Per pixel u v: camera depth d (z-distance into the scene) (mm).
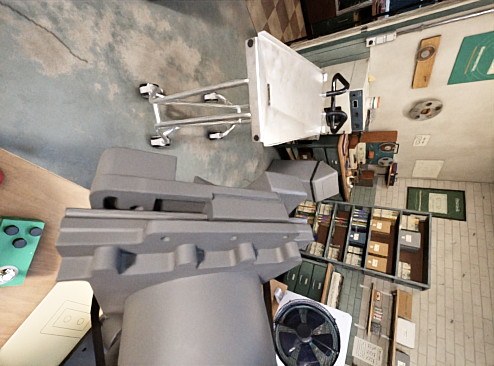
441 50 1708
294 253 77
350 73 1886
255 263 74
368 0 2807
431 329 2312
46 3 862
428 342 2273
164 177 61
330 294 2486
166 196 58
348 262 2804
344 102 1864
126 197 55
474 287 2329
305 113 1027
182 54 1432
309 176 2295
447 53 1712
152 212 60
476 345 2120
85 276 51
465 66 1743
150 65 1254
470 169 2652
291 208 96
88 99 1015
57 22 895
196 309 65
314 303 1167
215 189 66
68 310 376
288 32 2753
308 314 1127
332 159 2512
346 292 2820
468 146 2380
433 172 2908
